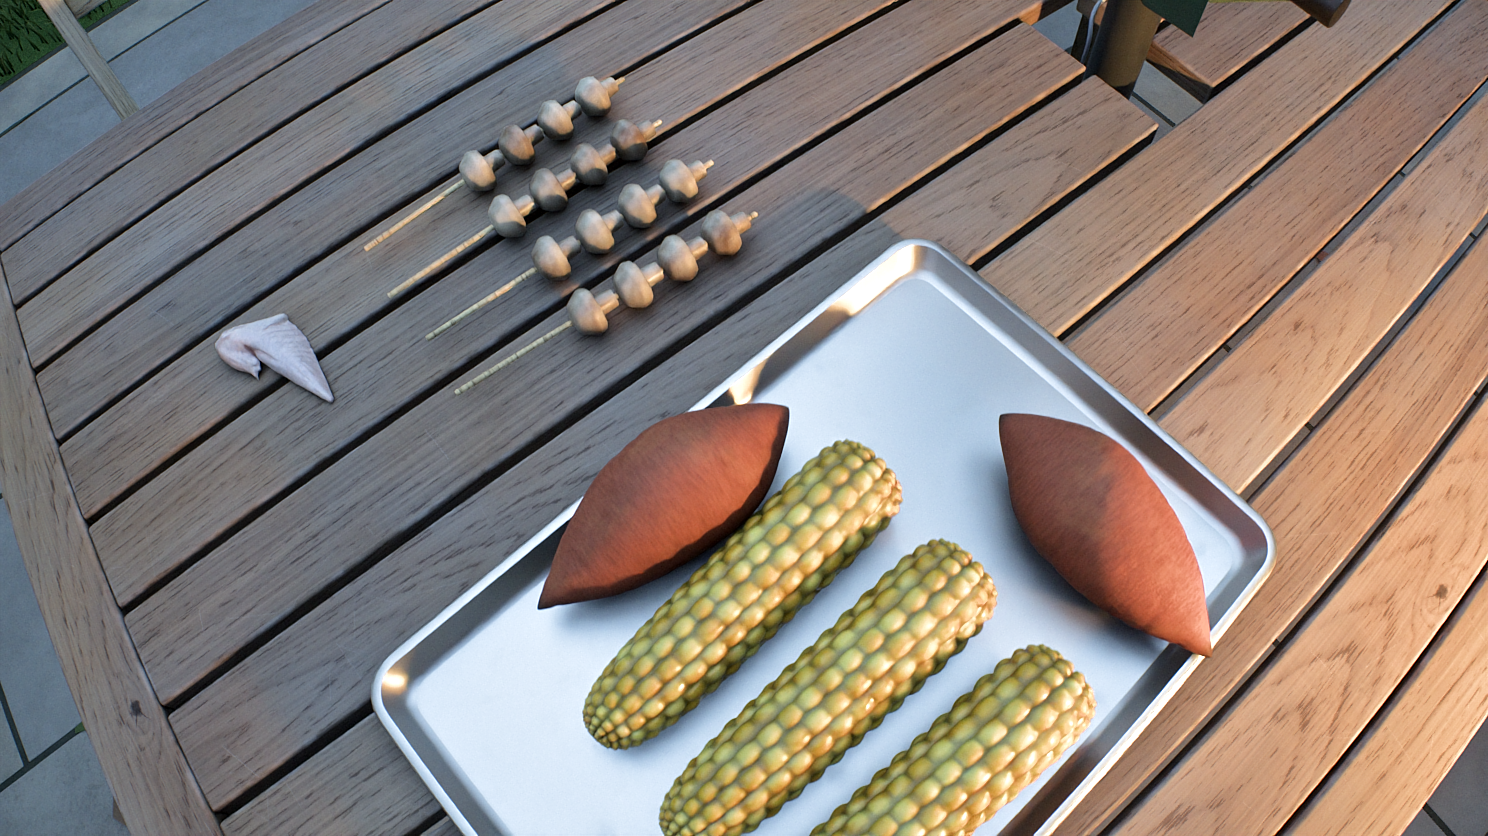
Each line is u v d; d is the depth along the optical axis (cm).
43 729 113.5
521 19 65.1
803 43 62.9
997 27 63.6
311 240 56.8
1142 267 54.6
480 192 57.9
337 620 45.9
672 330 52.9
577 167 55.7
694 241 53.1
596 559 42.2
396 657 43.2
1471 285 53.3
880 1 64.8
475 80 63.1
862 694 39.5
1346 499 47.2
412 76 63.0
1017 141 58.6
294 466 49.8
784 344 50.3
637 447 43.4
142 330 54.3
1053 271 54.1
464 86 62.8
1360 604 44.6
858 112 60.3
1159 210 56.0
